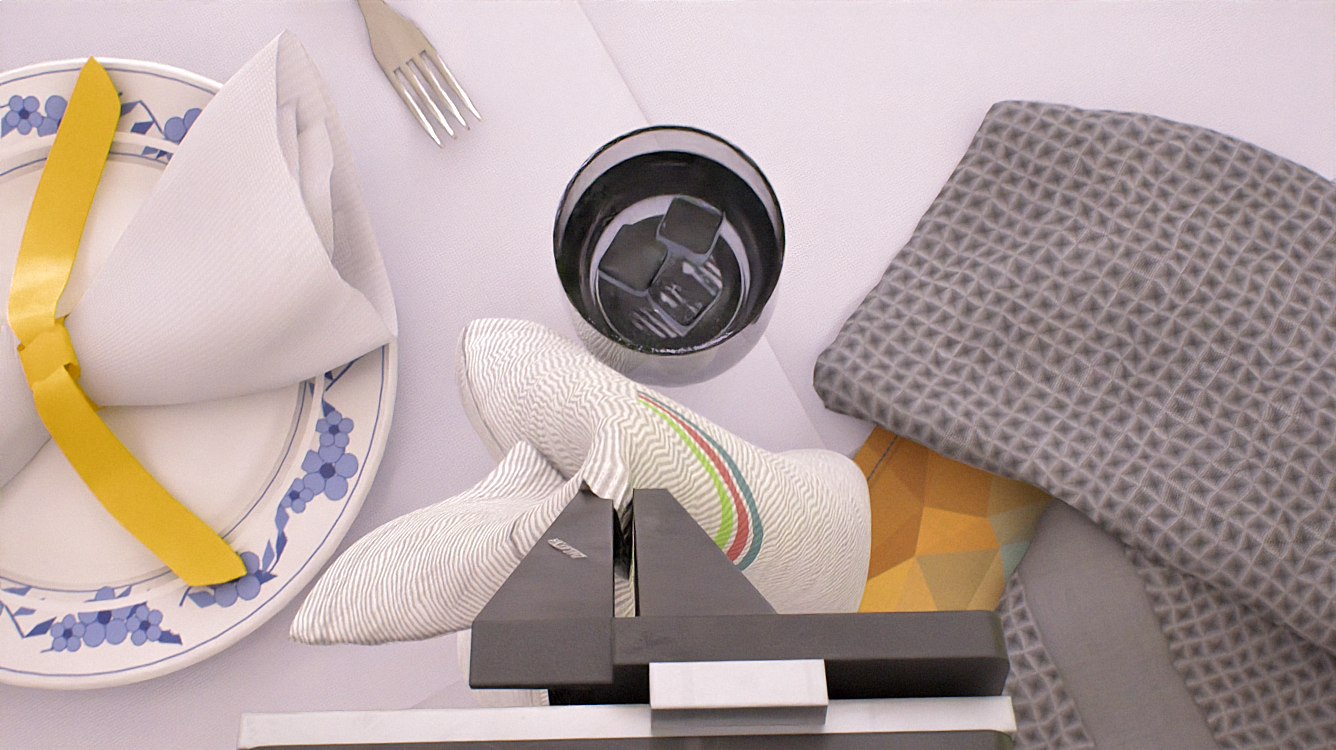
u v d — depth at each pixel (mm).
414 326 691
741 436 683
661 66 705
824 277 692
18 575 666
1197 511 630
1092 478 636
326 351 650
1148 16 705
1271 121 699
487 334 616
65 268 675
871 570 674
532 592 241
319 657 673
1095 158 672
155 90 684
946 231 686
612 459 319
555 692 597
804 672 216
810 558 485
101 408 669
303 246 635
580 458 429
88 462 664
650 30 707
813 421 684
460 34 707
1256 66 702
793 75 703
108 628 657
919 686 223
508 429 508
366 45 707
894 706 218
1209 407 642
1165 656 642
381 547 416
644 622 220
